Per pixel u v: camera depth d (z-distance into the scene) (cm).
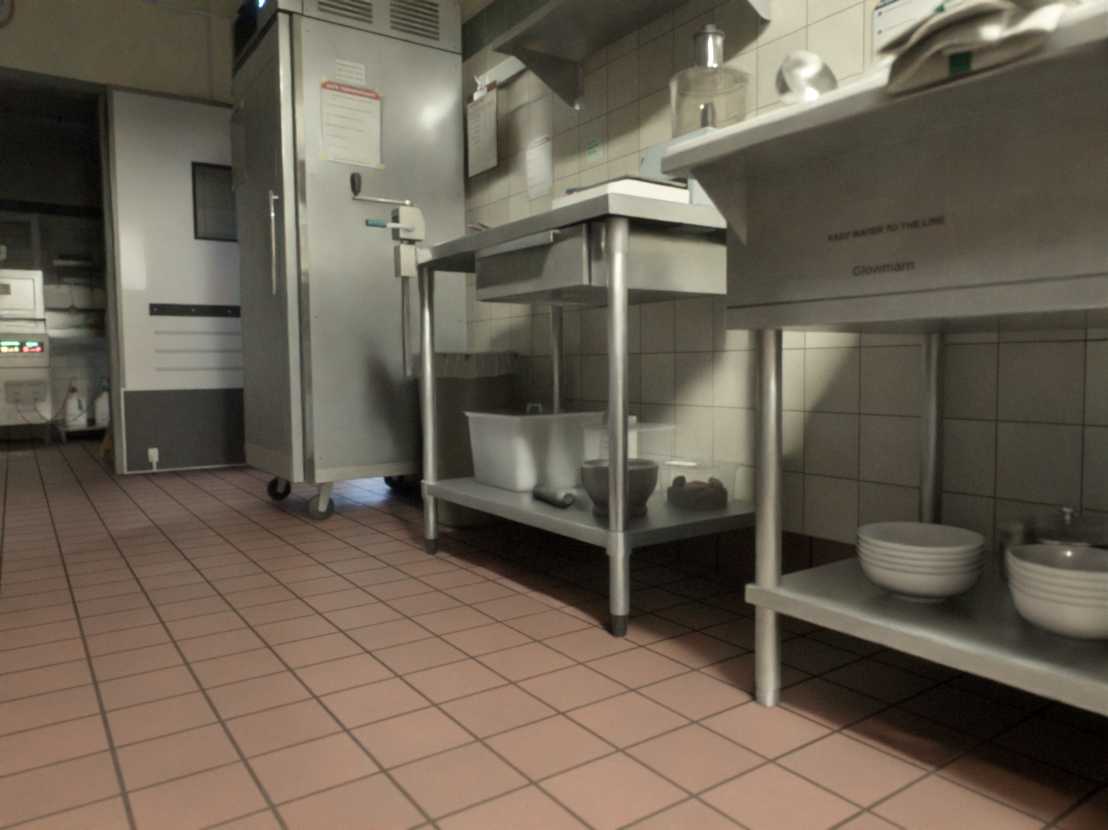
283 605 186.8
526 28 227.8
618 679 140.6
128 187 413.5
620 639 161.0
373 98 288.6
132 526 283.5
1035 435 145.1
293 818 98.3
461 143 310.4
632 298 200.2
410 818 98.0
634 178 160.7
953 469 158.1
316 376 281.1
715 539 212.7
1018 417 147.4
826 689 135.3
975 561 114.5
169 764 112.1
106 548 248.8
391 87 292.7
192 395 434.7
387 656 153.0
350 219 285.8
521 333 289.7
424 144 301.3
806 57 103.3
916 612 113.9
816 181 111.0
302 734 120.8
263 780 107.4
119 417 426.2
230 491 362.3
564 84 250.5
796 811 98.5
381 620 174.9
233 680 142.1
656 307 228.6
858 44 171.3
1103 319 105.9
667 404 226.6
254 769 110.4
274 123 276.9
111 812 100.0
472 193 315.3
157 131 419.7
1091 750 113.1
